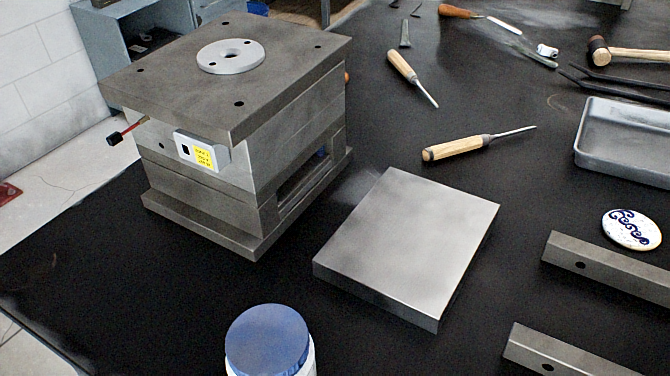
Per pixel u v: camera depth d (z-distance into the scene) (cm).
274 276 74.0
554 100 107.8
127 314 69.8
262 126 65.6
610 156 92.7
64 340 67.0
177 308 70.3
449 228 75.4
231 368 56.4
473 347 64.4
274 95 66.0
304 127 75.1
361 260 71.2
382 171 91.6
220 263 76.2
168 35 264.4
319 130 79.5
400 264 70.4
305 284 72.8
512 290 70.9
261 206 72.1
